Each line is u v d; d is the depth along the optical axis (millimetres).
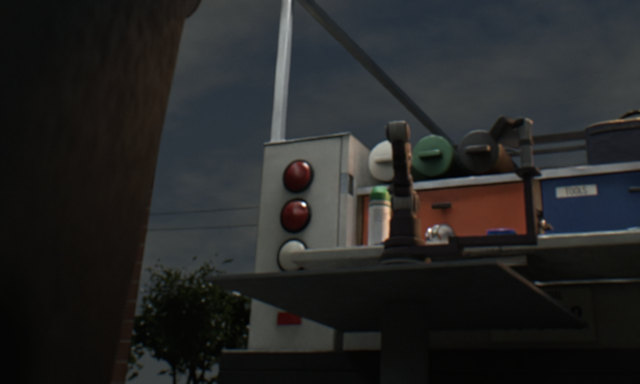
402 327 2170
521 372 2336
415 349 2147
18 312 689
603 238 2173
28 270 692
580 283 2518
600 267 2366
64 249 767
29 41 690
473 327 2464
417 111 4676
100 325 879
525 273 2486
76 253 798
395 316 2188
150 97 1011
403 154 2349
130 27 918
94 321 860
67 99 753
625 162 2782
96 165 838
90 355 854
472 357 2411
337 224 2972
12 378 718
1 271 645
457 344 2604
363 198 3064
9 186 657
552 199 2737
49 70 715
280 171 3176
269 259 3034
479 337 2583
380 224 2646
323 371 2599
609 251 2216
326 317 2485
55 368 763
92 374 864
